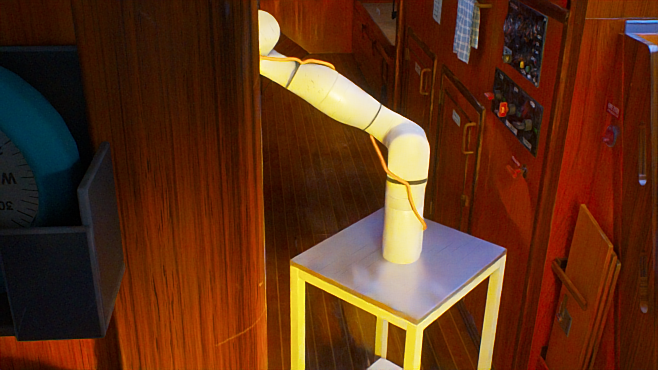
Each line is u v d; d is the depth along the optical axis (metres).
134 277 0.251
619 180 1.835
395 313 1.521
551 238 2.066
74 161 0.214
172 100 0.225
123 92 0.223
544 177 1.973
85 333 0.213
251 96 0.230
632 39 1.751
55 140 0.206
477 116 2.525
